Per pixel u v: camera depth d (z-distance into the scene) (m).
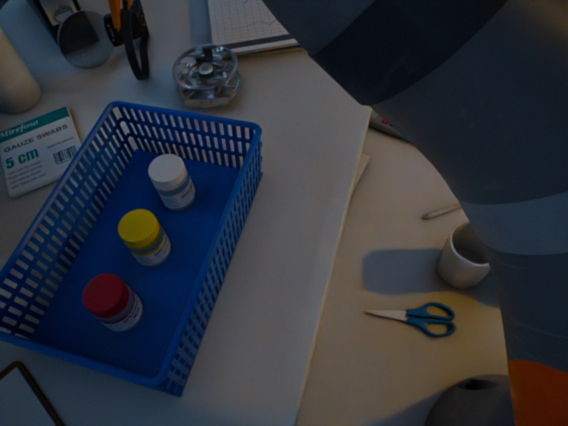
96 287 0.456
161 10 0.810
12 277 0.463
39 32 0.808
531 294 0.258
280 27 0.727
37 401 0.464
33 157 0.635
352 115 0.638
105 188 0.584
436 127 0.226
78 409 0.461
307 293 0.505
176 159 0.536
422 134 0.238
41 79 0.739
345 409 0.669
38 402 0.463
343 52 0.213
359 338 0.722
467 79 0.198
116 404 0.460
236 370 0.467
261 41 0.713
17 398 0.467
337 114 0.642
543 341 0.261
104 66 0.742
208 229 0.556
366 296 0.757
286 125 0.639
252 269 0.526
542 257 0.240
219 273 0.494
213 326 0.494
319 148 0.612
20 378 0.478
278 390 0.454
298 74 0.692
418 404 0.664
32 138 0.655
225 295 0.512
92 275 0.537
